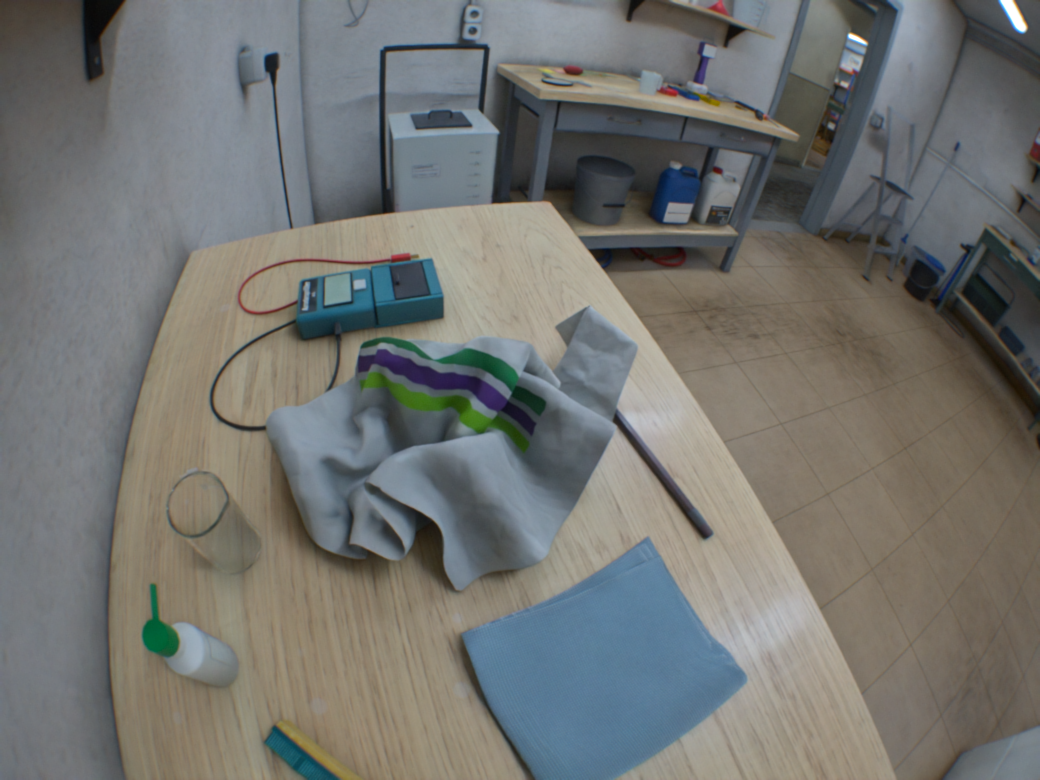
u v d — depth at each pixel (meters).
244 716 0.179
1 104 0.075
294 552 0.256
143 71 0.254
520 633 0.242
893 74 1.980
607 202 1.822
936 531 1.351
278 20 0.829
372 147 1.688
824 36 3.189
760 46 1.755
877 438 1.652
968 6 1.295
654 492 0.325
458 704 0.214
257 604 0.228
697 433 0.367
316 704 0.197
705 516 0.316
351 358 0.371
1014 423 1.973
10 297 0.131
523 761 0.192
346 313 0.374
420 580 0.260
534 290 0.464
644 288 2.072
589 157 1.853
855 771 0.183
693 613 0.265
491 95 1.689
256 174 0.800
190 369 0.336
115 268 0.272
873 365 2.007
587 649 0.240
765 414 1.644
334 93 1.439
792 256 2.653
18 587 0.107
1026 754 0.400
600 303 0.465
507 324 0.424
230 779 0.149
